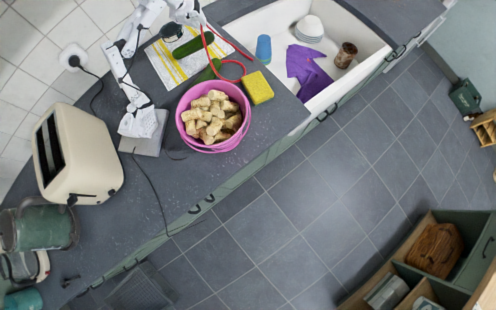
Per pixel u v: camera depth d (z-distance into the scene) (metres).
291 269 1.247
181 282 1.245
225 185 0.885
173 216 0.461
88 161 0.348
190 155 0.490
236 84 0.525
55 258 0.436
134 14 0.265
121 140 0.487
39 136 0.328
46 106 0.451
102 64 0.521
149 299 1.207
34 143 0.315
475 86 1.251
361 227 1.283
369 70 0.662
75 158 0.313
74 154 0.314
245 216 1.333
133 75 0.550
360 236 1.270
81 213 0.467
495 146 1.293
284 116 0.502
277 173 1.384
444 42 1.310
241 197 1.359
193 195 0.470
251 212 1.337
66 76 0.443
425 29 0.873
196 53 0.550
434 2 0.629
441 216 1.070
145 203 0.469
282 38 0.820
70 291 0.413
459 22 1.020
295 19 0.796
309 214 1.320
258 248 1.286
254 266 1.261
